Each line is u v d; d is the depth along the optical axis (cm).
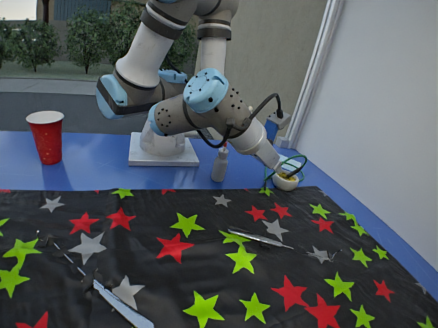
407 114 43.9
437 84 36.2
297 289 28.8
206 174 53.2
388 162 49.0
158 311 22.4
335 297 27.7
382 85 49.8
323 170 70.6
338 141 64.8
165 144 52.5
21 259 22.0
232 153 67.9
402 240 43.3
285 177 56.0
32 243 25.0
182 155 56.1
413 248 40.9
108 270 24.8
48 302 19.3
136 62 34.3
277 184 53.0
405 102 44.2
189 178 50.0
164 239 32.6
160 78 45.4
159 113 32.9
